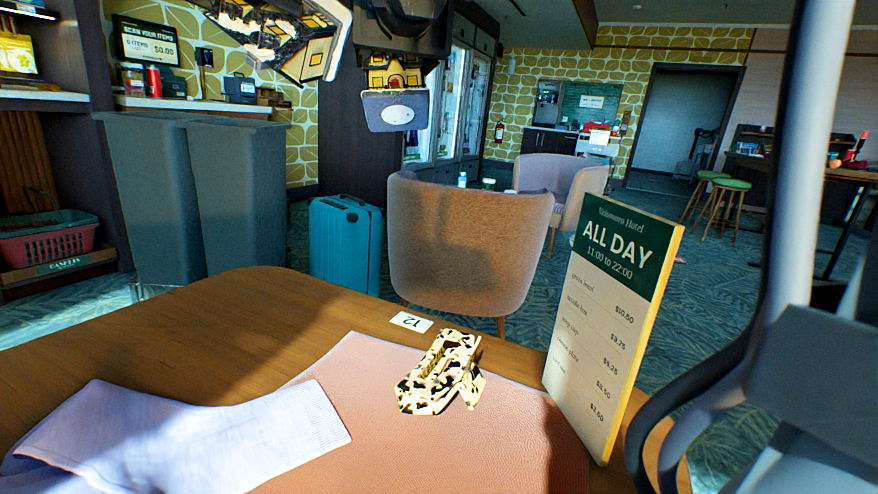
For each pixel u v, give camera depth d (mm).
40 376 346
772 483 65
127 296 1852
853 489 55
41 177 2057
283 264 1975
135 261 1553
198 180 1452
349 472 287
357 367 402
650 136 10034
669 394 90
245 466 280
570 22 5104
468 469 300
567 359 363
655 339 1981
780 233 57
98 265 1992
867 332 50
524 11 4811
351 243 1755
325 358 410
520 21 5334
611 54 6725
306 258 2509
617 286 298
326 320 482
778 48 5808
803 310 56
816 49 50
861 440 51
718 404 74
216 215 1500
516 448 324
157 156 1409
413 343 454
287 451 296
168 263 1560
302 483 275
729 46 6039
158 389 346
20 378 342
